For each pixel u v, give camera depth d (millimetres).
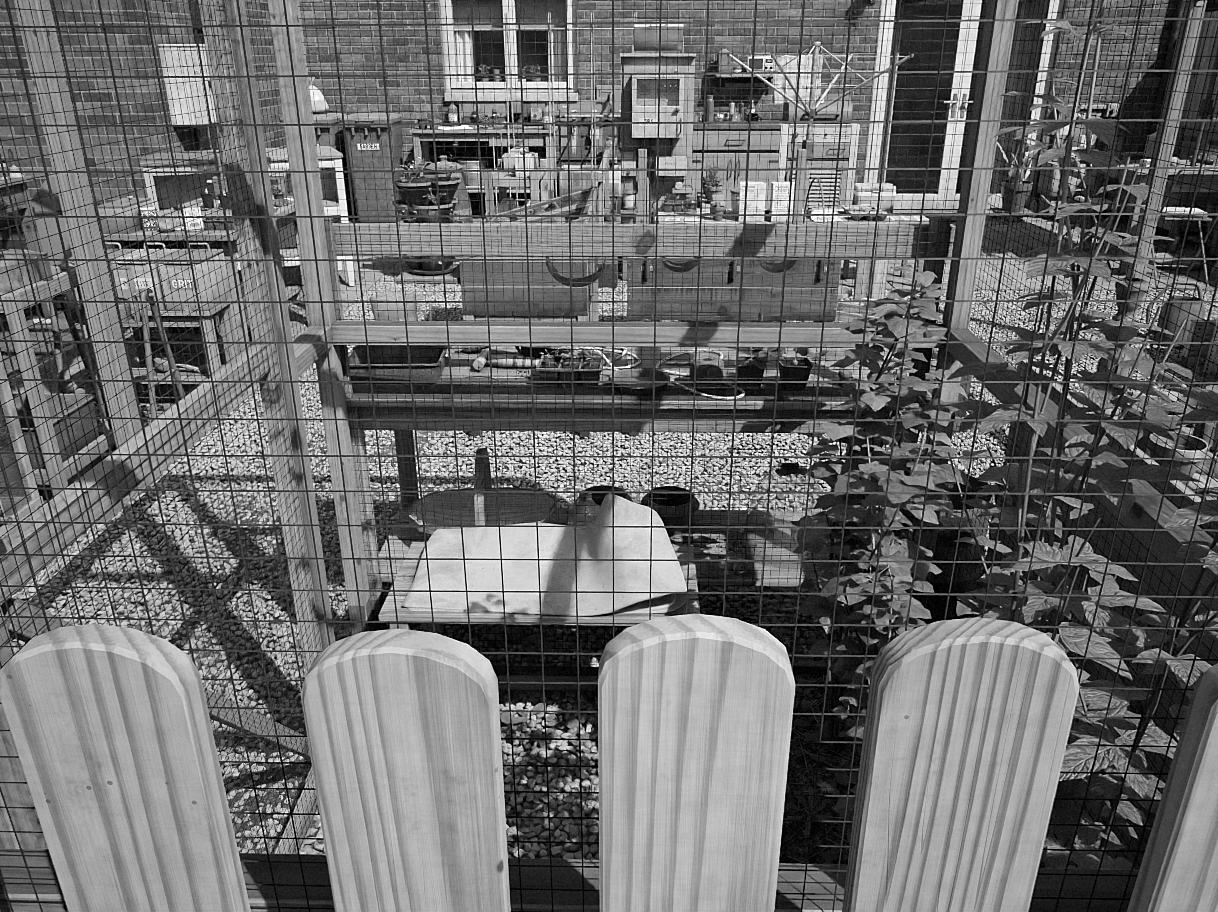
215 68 1566
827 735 2105
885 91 9117
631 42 8960
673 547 2250
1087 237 7090
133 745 470
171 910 515
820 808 1895
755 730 456
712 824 481
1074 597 959
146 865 502
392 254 2097
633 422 2246
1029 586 883
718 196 4780
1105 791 973
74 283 3498
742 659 440
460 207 7431
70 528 1148
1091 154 842
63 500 1151
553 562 2142
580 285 2200
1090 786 979
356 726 462
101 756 473
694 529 2716
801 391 2253
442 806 481
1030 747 456
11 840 1032
